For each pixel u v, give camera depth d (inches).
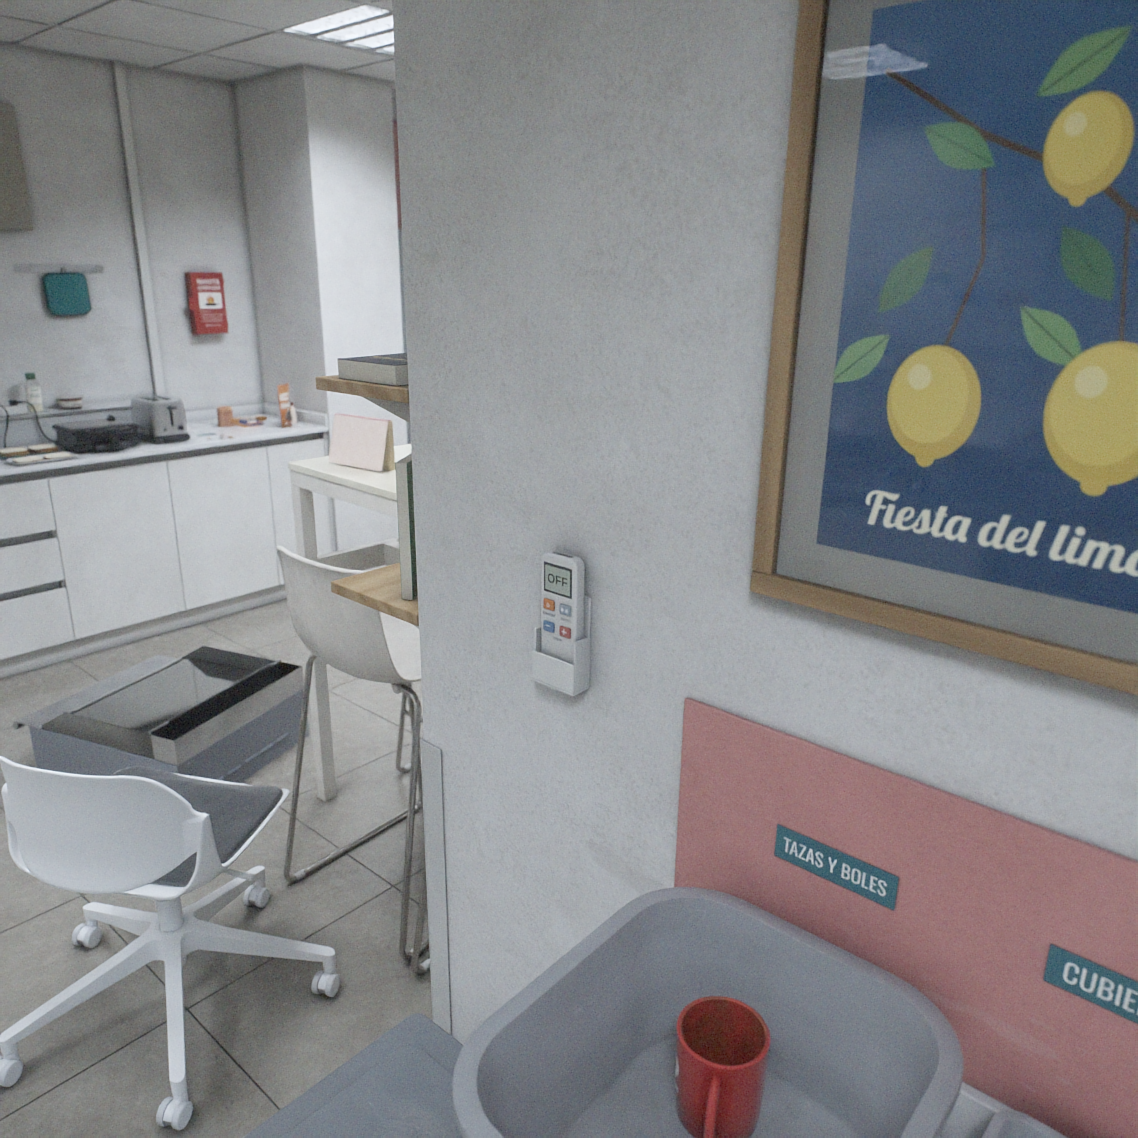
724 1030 33.33
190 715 114.57
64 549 150.56
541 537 39.72
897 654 29.80
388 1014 82.41
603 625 38.41
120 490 155.37
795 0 27.27
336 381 47.99
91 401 171.24
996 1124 29.04
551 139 34.51
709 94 29.80
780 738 33.36
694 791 36.76
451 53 36.91
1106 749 26.14
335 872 101.83
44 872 70.62
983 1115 30.74
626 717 38.72
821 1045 32.81
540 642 40.20
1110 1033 27.67
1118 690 24.83
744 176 29.62
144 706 121.40
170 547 164.21
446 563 44.58
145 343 176.41
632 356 34.26
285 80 167.25
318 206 170.75
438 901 51.82
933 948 31.08
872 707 30.84
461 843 49.16
